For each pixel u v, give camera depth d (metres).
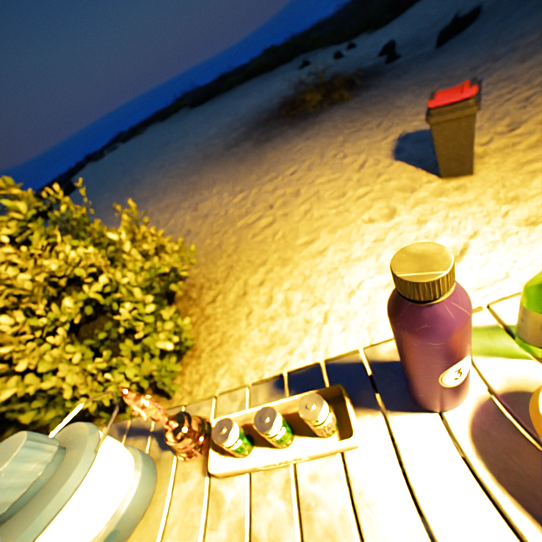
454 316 0.228
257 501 0.334
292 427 0.384
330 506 0.301
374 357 0.413
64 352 1.182
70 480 0.314
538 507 0.261
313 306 1.538
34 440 0.319
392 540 0.269
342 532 0.283
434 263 0.220
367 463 0.317
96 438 0.350
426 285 0.215
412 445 0.311
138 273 1.439
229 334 1.659
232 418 0.409
